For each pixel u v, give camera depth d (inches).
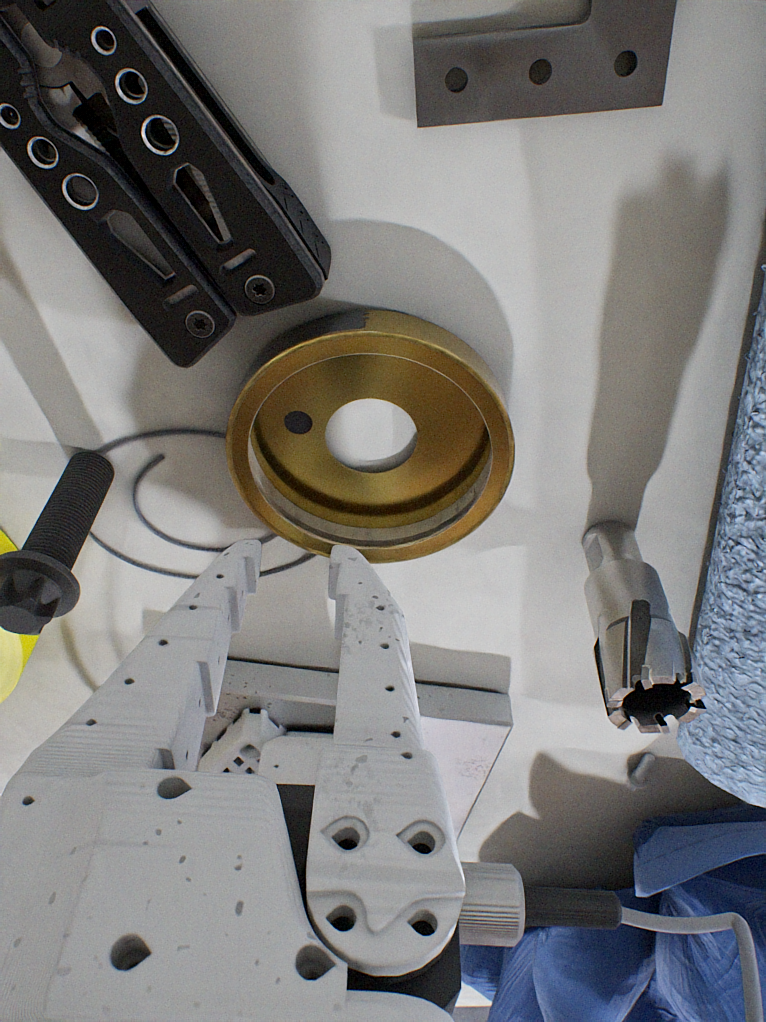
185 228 7.59
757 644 10.62
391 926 3.66
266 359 9.07
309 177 8.13
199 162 7.18
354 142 7.89
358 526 11.22
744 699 11.36
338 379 9.61
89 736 4.80
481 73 7.28
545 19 7.14
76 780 4.34
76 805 4.16
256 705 13.16
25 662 12.55
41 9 6.42
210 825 3.91
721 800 16.16
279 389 9.73
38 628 8.72
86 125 7.30
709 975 14.27
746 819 15.33
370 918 3.62
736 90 7.48
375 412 10.05
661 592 10.06
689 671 9.00
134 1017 3.27
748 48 7.24
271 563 11.94
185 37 7.32
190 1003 3.31
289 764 11.53
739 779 12.52
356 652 5.57
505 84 7.33
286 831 3.98
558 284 8.83
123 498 11.15
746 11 7.05
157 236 7.66
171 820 3.92
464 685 13.83
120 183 7.34
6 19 6.67
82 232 7.65
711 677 11.75
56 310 9.23
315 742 12.06
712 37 7.19
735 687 11.35
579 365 9.50
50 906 3.71
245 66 7.47
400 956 3.56
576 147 7.86
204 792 4.09
